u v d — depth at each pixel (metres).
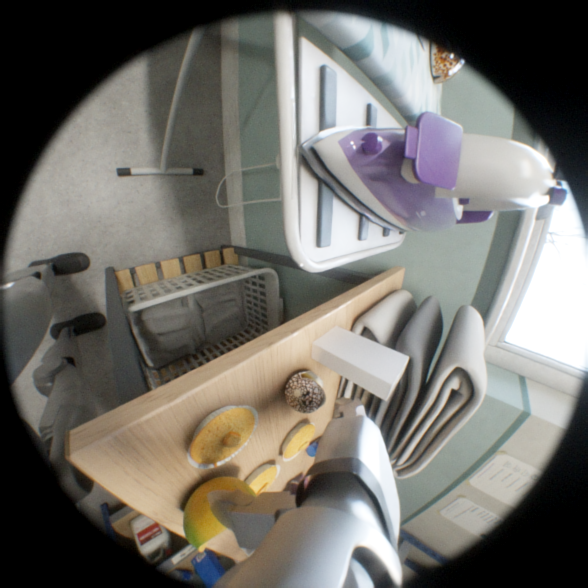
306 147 0.104
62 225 0.497
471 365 0.204
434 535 0.662
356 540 0.052
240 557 0.344
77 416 0.266
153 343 0.720
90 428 0.101
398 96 0.149
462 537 0.553
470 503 0.505
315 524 0.059
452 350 0.233
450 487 0.555
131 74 0.456
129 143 0.557
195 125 0.690
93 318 0.635
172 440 0.136
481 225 0.342
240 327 1.035
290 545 0.051
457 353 0.221
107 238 0.618
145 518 0.833
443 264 0.422
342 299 0.292
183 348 0.817
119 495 0.110
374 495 0.077
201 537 0.122
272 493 0.110
